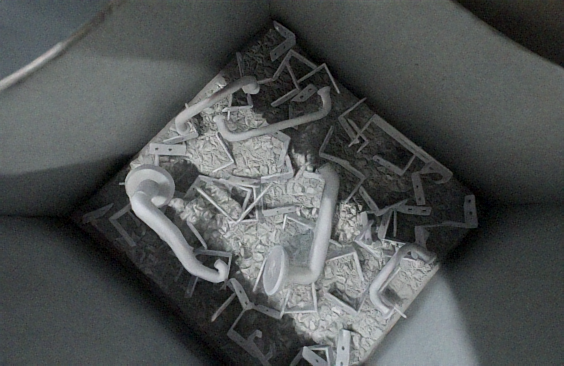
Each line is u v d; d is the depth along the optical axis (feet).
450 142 1.229
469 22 0.835
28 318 0.778
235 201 1.246
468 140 1.154
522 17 0.899
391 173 1.286
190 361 1.082
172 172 1.248
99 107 0.986
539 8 0.873
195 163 1.260
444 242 1.258
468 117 1.068
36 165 0.976
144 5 0.859
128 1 0.818
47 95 0.832
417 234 1.200
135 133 1.238
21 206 1.070
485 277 1.096
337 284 1.223
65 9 1.037
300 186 1.264
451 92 1.032
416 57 1.019
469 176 1.321
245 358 1.168
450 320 1.074
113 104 1.023
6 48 1.024
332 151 1.291
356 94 1.421
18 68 1.077
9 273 0.859
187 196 1.177
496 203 1.350
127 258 1.300
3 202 1.009
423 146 1.374
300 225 1.241
